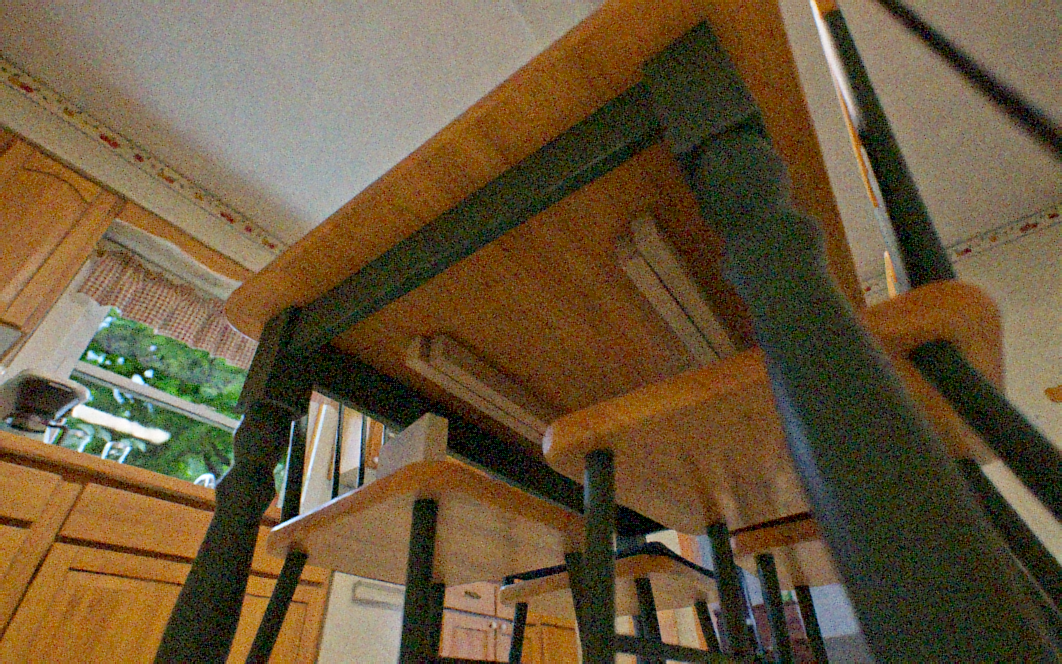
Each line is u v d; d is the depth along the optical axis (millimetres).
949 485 220
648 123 479
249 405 692
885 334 379
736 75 414
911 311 374
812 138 584
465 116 556
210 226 2508
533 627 2938
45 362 2046
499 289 763
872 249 3075
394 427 912
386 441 1048
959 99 2351
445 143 573
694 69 452
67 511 1486
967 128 2468
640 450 514
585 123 547
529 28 1967
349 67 2136
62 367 2151
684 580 992
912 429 235
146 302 2393
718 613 6779
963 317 363
